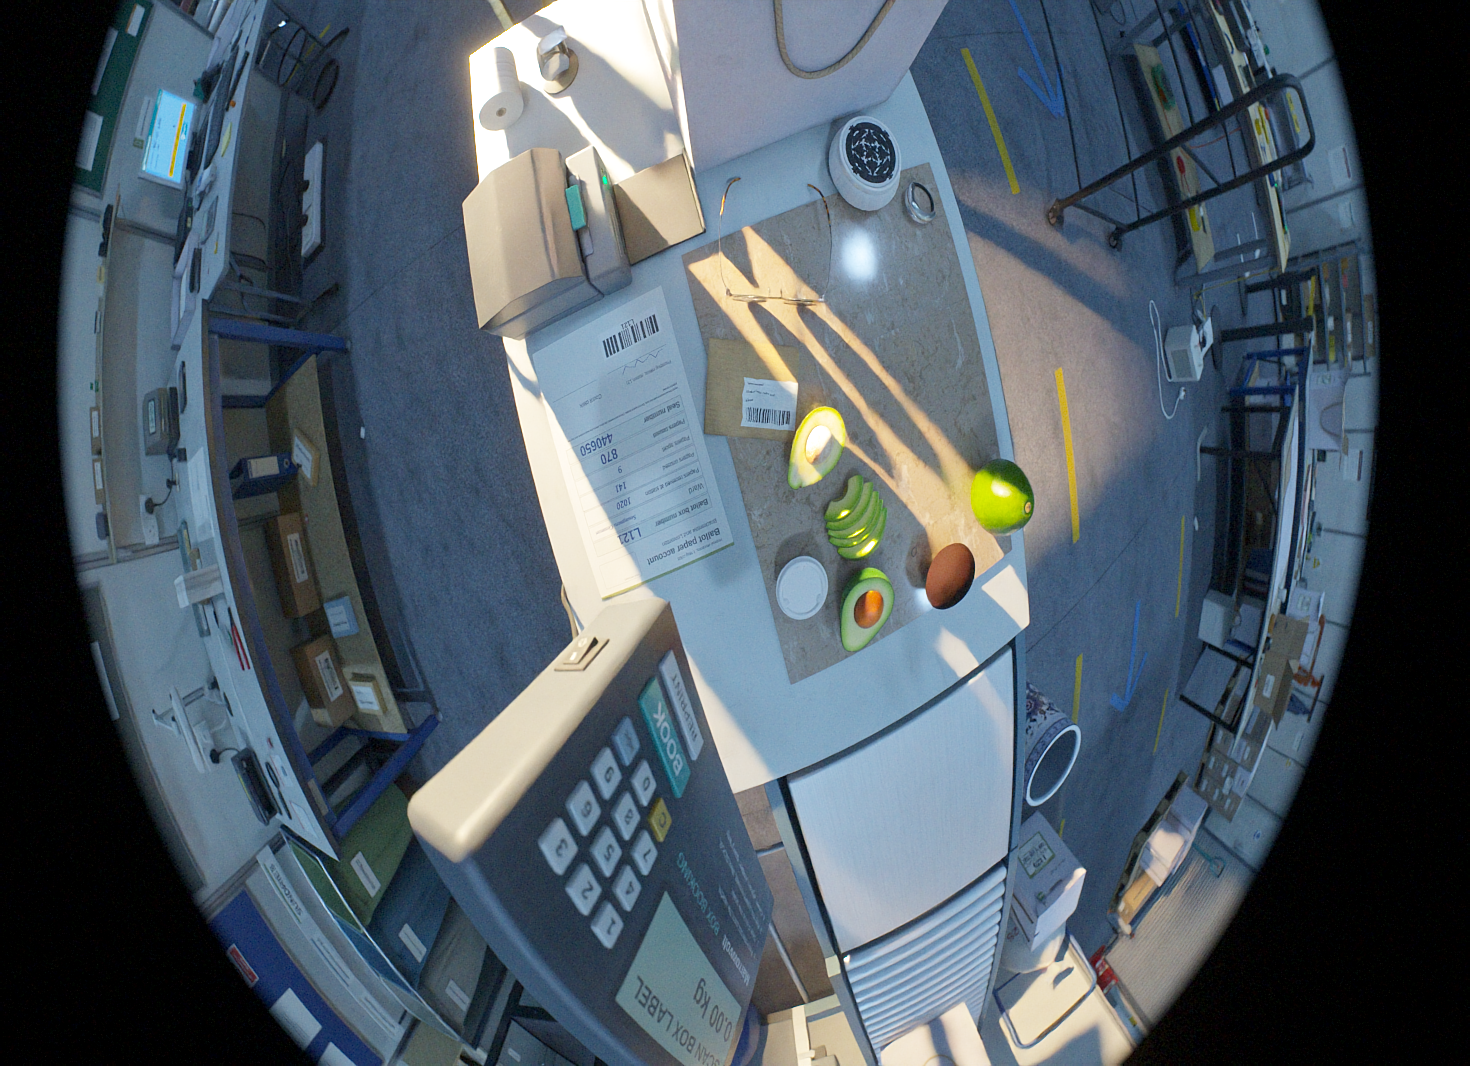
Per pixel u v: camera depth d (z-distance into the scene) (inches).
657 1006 4.36
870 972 20.45
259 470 34.50
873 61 17.75
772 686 21.68
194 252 21.42
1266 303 49.91
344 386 50.76
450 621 49.67
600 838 5.52
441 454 50.37
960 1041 14.00
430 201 51.42
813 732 21.57
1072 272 50.56
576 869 4.84
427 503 50.18
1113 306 50.36
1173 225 50.76
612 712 7.24
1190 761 45.20
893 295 22.13
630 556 21.94
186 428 19.15
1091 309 50.38
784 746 21.55
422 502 50.19
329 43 50.82
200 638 17.93
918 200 22.28
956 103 51.35
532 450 22.14
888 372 22.02
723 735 21.60
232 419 36.42
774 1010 46.37
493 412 50.49
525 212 16.97
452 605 49.75
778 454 21.94
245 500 36.67
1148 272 50.49
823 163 22.49
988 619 21.65
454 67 52.06
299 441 42.08
